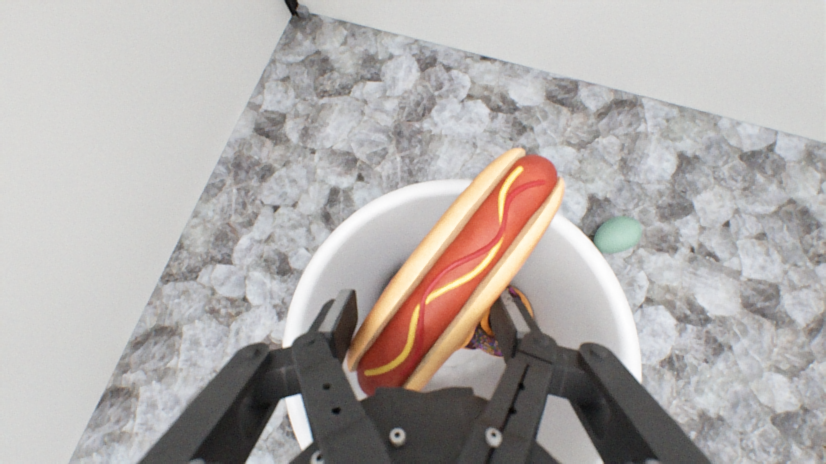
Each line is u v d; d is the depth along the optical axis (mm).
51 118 342
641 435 72
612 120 555
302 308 243
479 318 133
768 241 497
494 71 589
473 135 564
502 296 138
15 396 391
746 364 463
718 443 444
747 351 466
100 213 420
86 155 384
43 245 371
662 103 557
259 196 563
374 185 555
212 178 576
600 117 558
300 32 633
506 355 123
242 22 537
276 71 617
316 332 110
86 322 447
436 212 295
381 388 88
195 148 527
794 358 461
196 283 536
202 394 83
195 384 501
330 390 79
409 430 74
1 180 321
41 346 402
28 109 323
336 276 277
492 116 570
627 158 539
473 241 132
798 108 483
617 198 526
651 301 489
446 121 573
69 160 369
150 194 478
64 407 454
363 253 302
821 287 479
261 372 96
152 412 496
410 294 140
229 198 565
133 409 498
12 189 331
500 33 537
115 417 497
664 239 507
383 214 261
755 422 447
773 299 479
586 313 265
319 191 558
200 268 541
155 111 446
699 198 518
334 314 124
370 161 565
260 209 558
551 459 67
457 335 129
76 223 397
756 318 475
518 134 560
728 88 491
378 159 565
